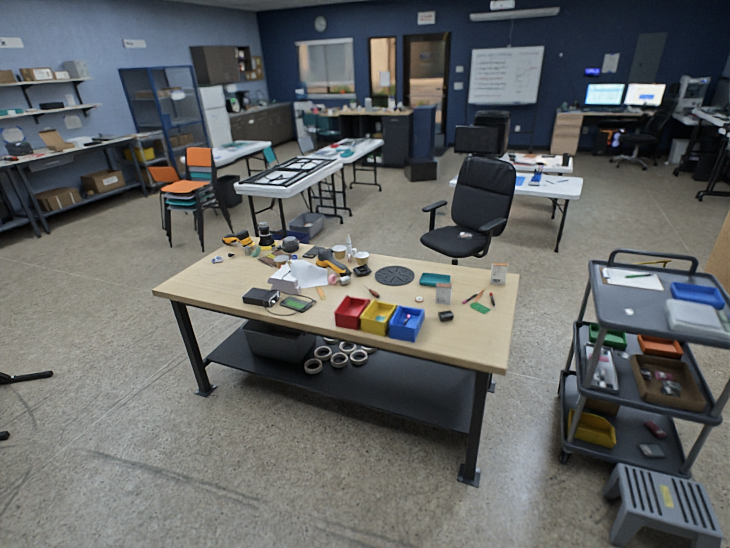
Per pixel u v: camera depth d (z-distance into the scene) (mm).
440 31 7606
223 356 2431
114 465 2043
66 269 4081
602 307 1615
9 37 4863
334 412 2287
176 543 1697
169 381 2569
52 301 3526
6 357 2858
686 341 1419
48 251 4509
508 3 5339
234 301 1964
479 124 4783
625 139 6327
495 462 1967
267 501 1842
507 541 1649
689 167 6104
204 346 2872
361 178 6648
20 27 4948
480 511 1761
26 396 2505
